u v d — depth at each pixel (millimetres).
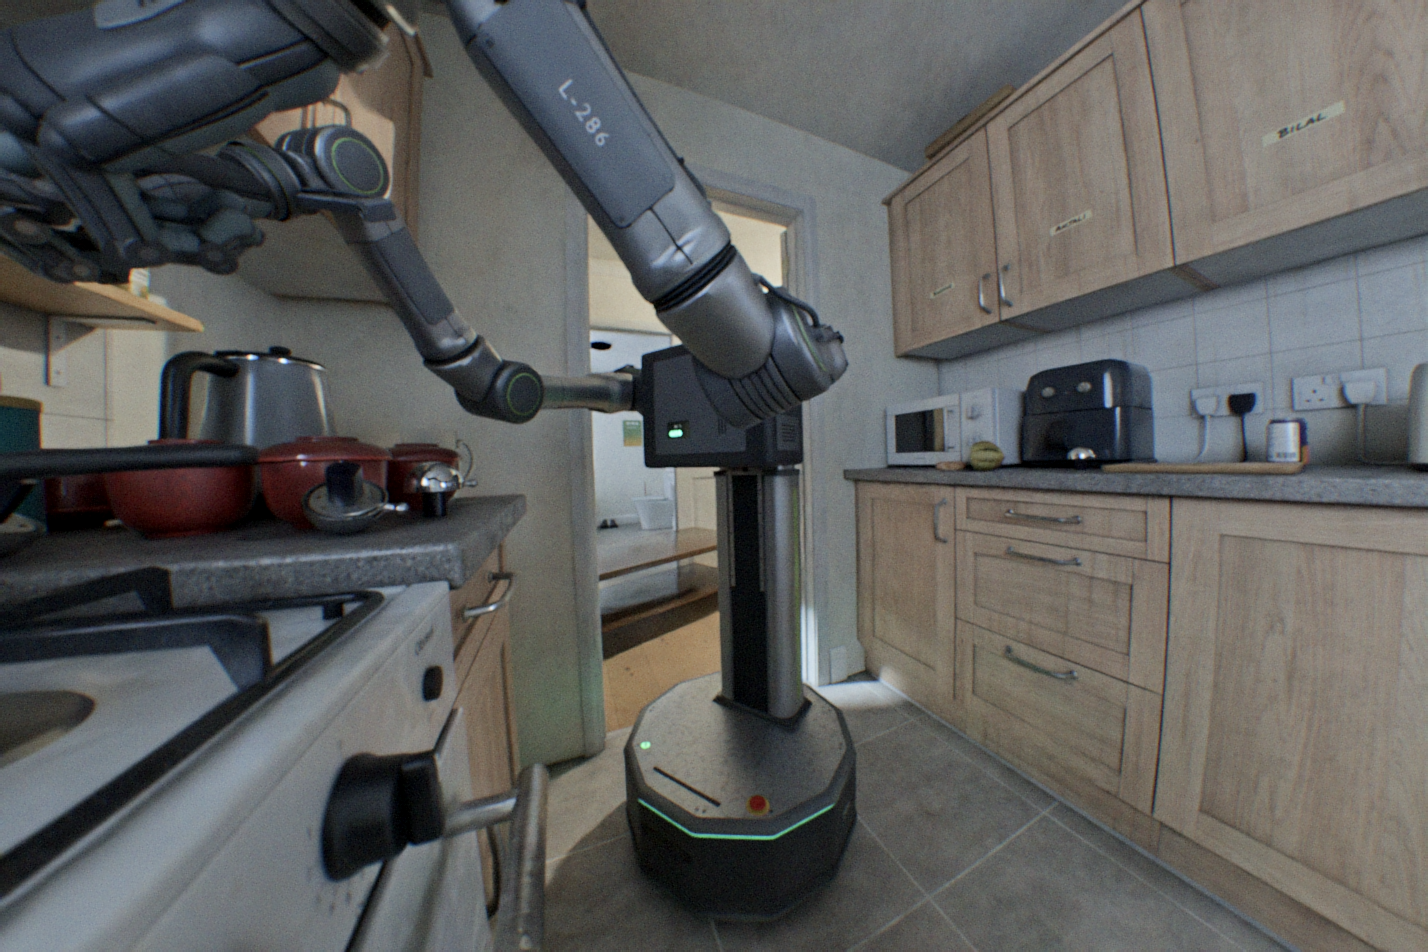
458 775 255
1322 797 522
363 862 123
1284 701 570
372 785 132
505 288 1124
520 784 244
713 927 715
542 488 1166
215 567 233
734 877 692
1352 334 755
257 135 443
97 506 368
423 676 221
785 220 1574
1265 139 695
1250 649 613
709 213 238
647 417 939
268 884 93
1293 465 601
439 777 147
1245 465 658
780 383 311
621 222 223
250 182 285
